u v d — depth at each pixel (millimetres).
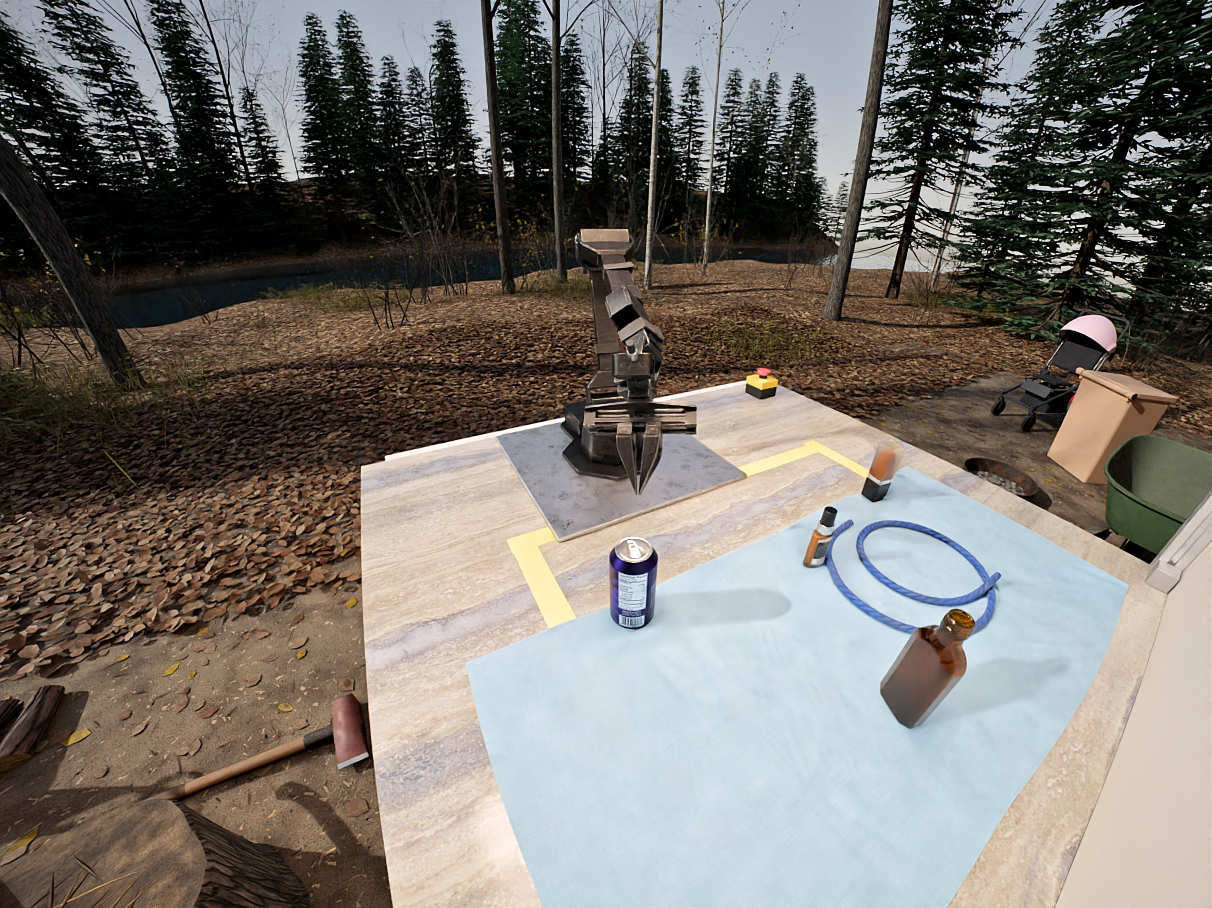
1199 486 1402
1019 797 340
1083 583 589
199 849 580
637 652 501
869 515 751
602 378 824
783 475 871
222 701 1131
